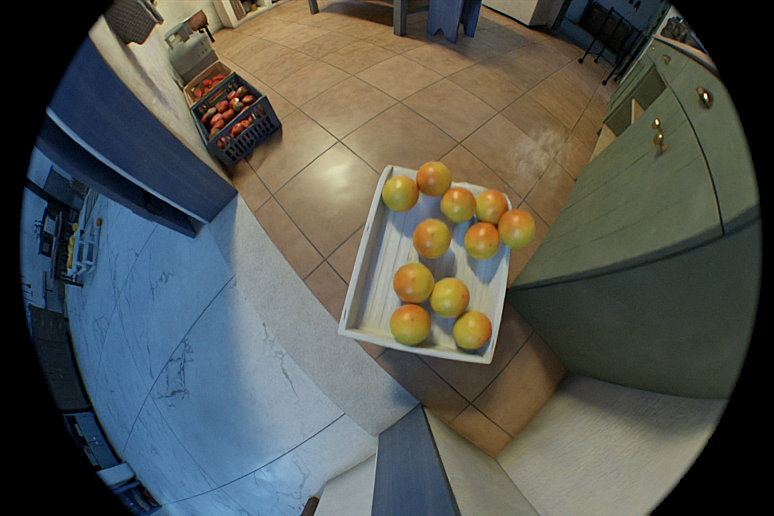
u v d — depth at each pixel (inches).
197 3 31.51
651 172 8.53
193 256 27.59
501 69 38.29
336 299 26.41
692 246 3.60
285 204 29.44
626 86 23.38
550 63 41.79
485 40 42.43
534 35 47.77
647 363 8.61
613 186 14.20
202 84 33.66
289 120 33.48
